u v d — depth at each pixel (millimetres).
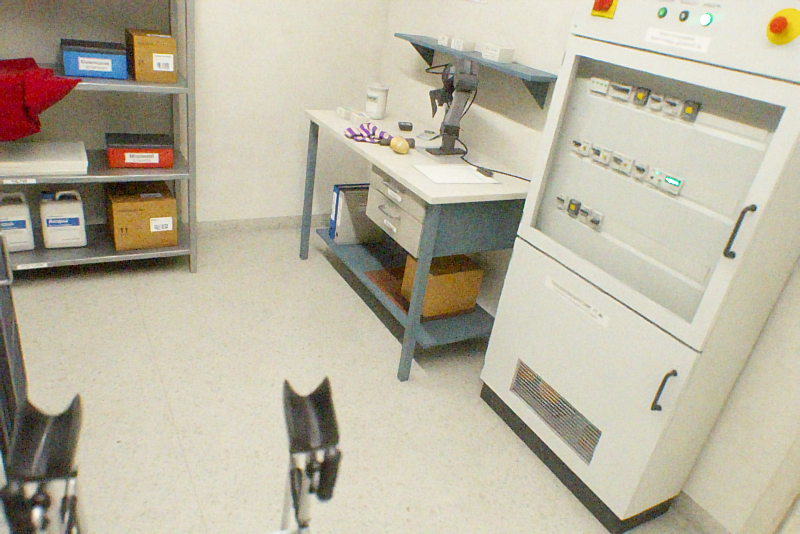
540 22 2442
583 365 1997
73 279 2931
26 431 889
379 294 2884
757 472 1850
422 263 2317
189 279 3098
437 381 2621
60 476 861
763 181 1427
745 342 1745
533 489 2128
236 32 3135
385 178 2482
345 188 3270
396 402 2450
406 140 2707
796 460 1737
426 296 2709
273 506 1896
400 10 3363
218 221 3577
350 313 3030
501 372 2387
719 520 1980
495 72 2716
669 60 1607
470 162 2658
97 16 2800
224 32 3106
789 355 1730
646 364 1776
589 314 1950
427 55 3109
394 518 1924
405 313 2753
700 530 2042
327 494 889
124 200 2901
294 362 2592
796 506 1835
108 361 2414
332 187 3860
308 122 3569
